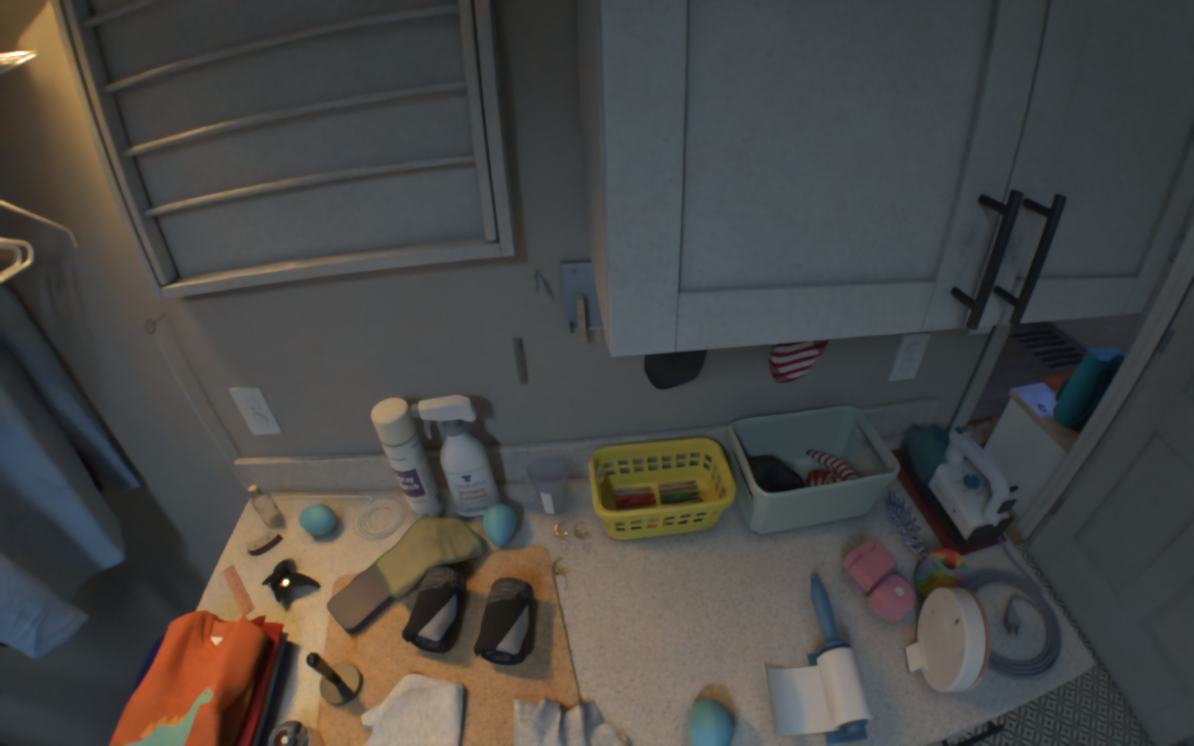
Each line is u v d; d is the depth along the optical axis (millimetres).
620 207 351
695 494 885
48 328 632
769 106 326
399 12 470
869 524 815
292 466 851
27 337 583
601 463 879
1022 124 335
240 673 498
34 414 596
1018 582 665
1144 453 1116
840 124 337
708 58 304
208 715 426
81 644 904
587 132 483
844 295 416
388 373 787
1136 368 1165
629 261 376
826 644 593
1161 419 1054
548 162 632
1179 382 992
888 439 995
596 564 780
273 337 720
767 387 900
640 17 278
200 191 560
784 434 913
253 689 518
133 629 1110
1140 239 427
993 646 588
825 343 742
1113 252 433
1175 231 416
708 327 419
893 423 975
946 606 555
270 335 717
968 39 301
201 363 726
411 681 585
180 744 395
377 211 624
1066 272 441
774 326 426
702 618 691
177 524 959
